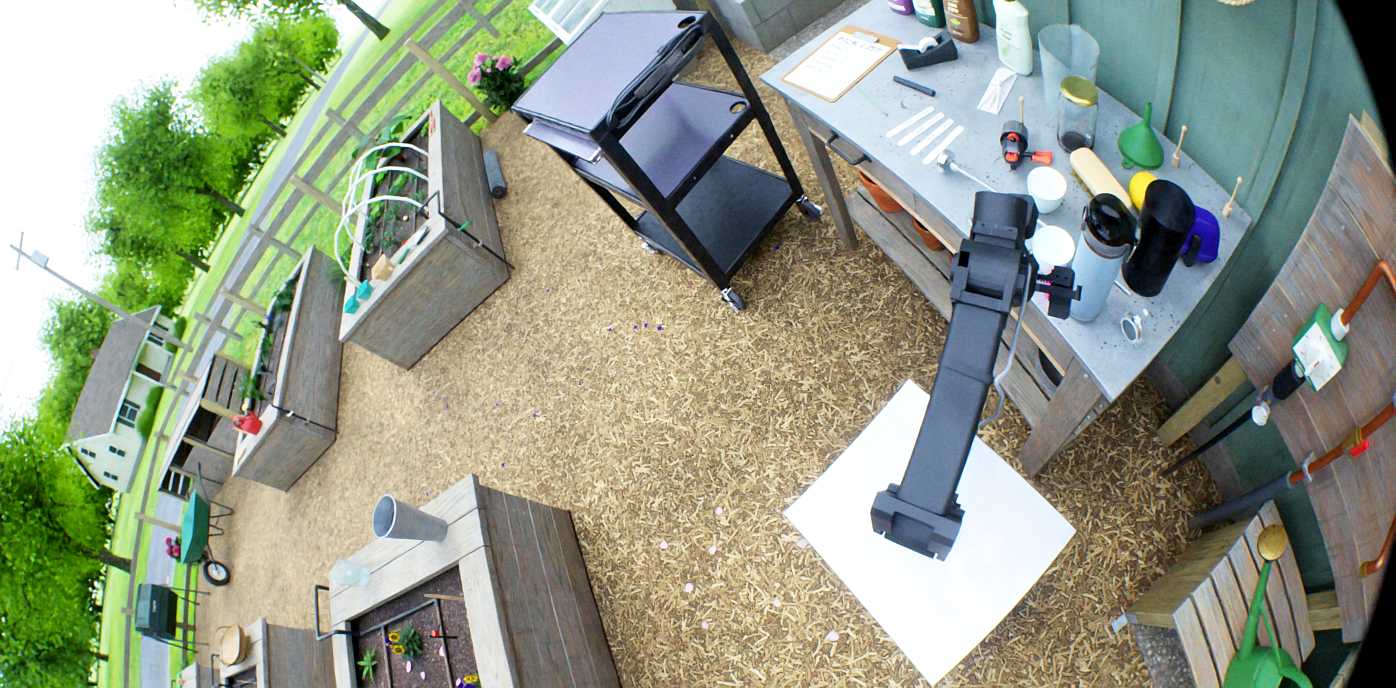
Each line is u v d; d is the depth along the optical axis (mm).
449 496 1749
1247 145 281
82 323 27908
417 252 2846
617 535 1956
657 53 1294
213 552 5315
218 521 5564
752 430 1806
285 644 2433
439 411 3066
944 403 367
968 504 656
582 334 2569
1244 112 253
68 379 27565
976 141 820
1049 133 708
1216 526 608
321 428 3796
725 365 1993
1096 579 867
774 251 2070
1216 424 628
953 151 849
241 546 4590
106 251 26471
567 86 1577
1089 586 874
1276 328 289
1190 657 384
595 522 2045
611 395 2286
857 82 1079
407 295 3040
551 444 2379
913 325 1573
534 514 1921
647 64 1330
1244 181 328
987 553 603
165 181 22942
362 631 1836
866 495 773
